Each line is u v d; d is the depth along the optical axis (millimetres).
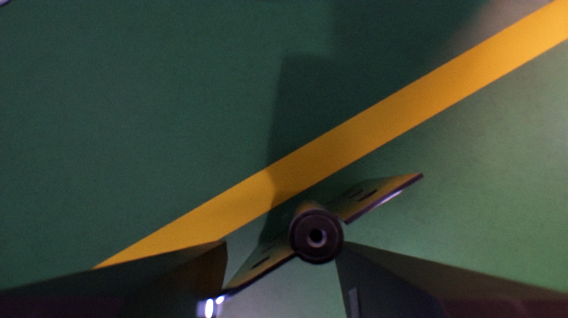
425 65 216
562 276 195
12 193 230
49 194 227
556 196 200
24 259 223
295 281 207
